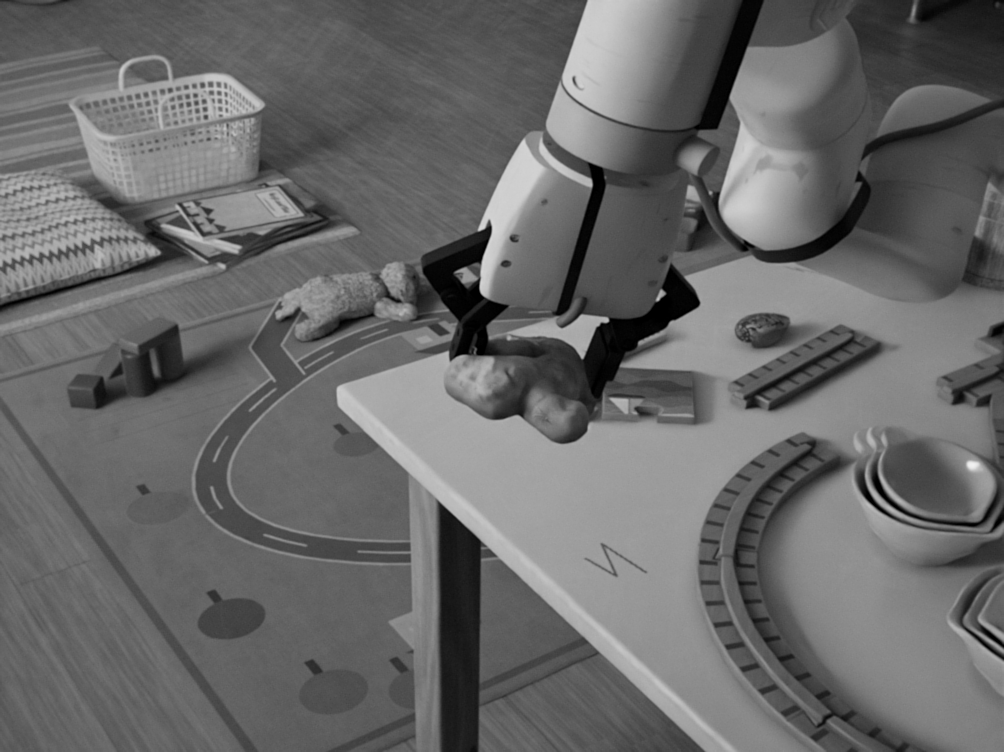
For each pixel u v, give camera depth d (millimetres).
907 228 1008
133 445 2008
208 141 2624
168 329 2094
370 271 2453
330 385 2145
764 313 1215
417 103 3086
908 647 911
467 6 3630
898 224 1010
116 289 2374
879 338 1230
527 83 3195
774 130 917
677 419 1112
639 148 721
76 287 2380
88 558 1809
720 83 710
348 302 2266
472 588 1252
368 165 2815
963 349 1217
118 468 1963
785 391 1142
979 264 1296
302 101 3085
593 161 729
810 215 955
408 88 3158
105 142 2745
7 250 2300
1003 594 874
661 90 700
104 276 2410
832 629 923
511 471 1060
